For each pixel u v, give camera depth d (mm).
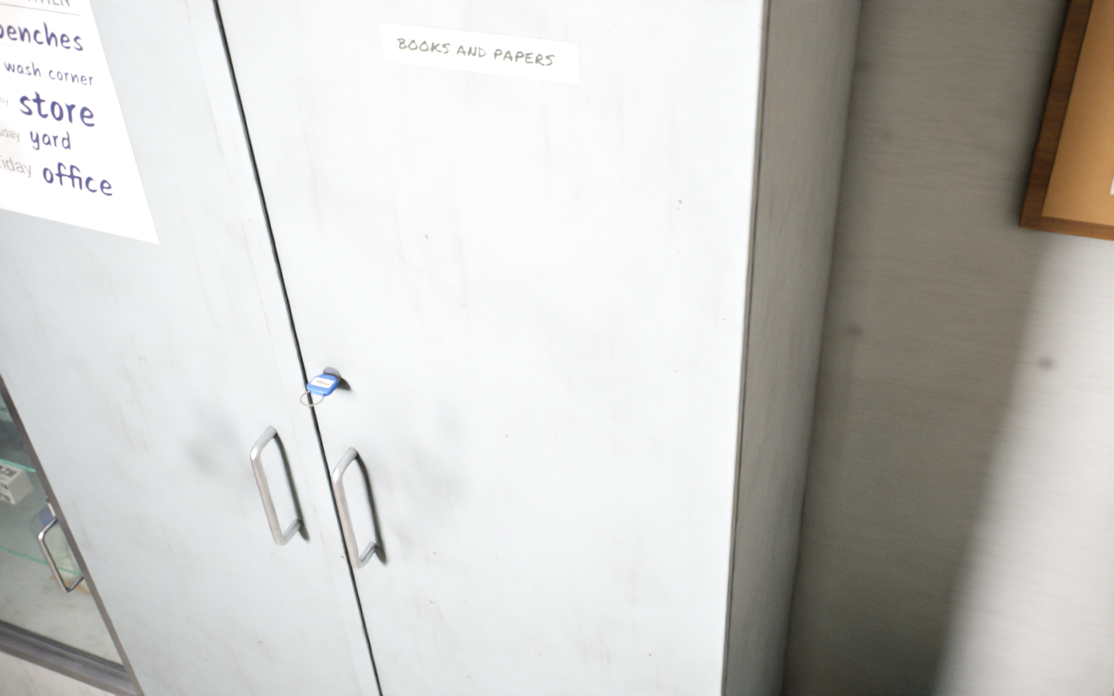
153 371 1213
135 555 1472
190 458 1284
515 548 1141
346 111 898
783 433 1203
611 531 1067
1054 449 1352
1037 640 1540
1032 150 1154
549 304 932
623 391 956
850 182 1255
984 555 1490
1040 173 1145
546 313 939
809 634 1718
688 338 894
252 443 1218
